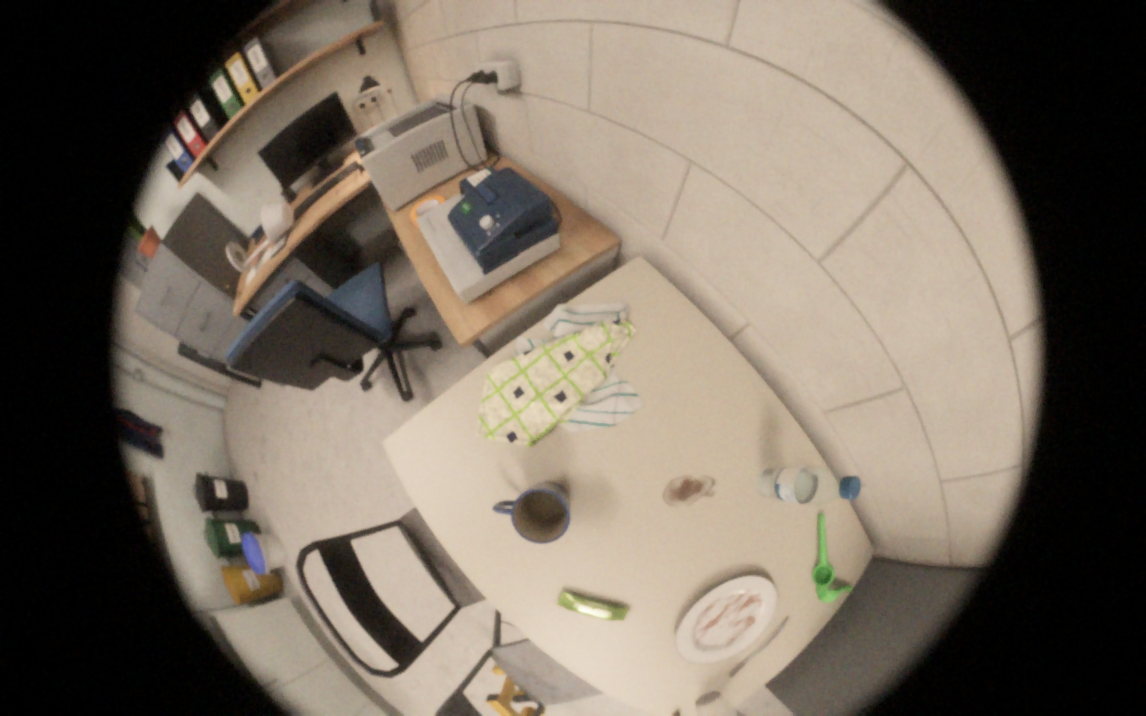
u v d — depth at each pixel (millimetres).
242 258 552
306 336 515
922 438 179
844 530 340
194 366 691
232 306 607
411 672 583
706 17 123
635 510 400
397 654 247
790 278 324
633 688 243
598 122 407
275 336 426
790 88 138
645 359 495
